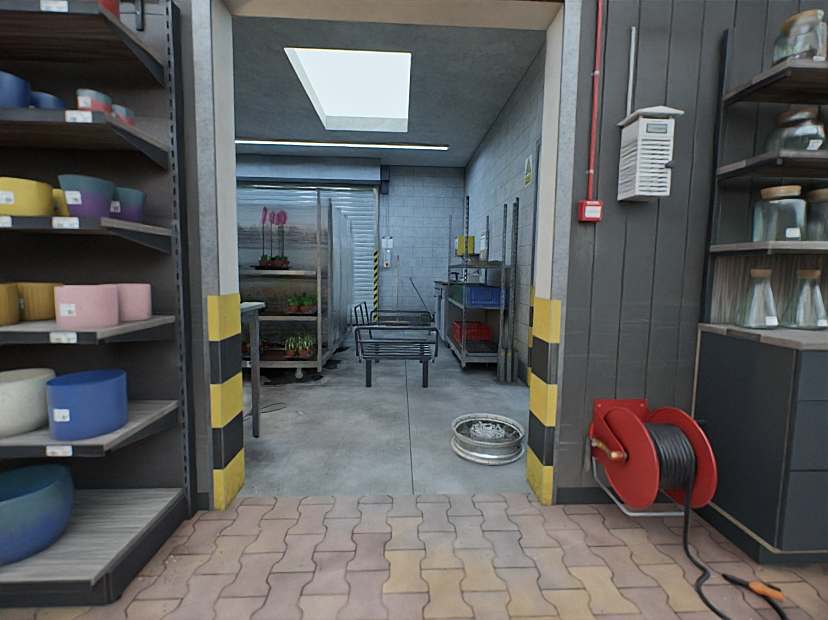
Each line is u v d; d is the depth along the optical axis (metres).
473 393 3.402
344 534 1.564
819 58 1.403
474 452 2.194
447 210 7.367
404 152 6.462
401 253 7.396
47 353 1.559
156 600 1.241
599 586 1.324
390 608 1.225
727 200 1.698
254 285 5.036
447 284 5.290
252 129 5.503
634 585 1.331
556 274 1.682
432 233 7.391
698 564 1.404
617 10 1.601
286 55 3.580
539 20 1.714
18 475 1.353
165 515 1.485
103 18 1.189
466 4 1.619
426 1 1.605
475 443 2.159
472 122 5.117
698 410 1.730
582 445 1.776
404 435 2.512
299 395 3.274
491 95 4.326
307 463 2.131
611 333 1.726
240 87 4.229
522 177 3.870
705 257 1.702
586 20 1.598
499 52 3.476
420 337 6.222
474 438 2.316
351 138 5.814
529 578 1.354
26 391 1.236
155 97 1.492
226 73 1.670
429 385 3.619
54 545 1.280
